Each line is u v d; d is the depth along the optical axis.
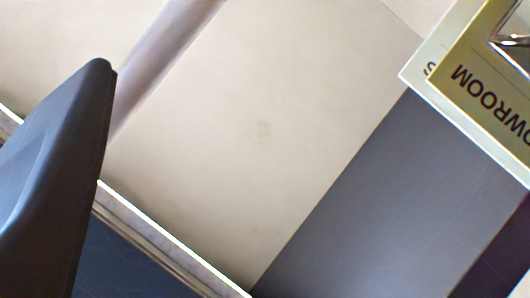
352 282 0.639
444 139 0.658
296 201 0.727
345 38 0.719
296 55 0.714
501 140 0.427
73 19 0.680
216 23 0.700
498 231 0.566
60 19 0.678
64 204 0.125
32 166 0.134
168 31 0.318
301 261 0.699
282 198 0.725
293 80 0.716
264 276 0.724
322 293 0.657
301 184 0.726
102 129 0.136
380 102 0.731
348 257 0.659
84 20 0.681
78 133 0.132
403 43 0.728
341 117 0.726
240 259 0.724
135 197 0.703
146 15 0.689
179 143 0.705
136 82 0.318
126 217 0.548
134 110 0.321
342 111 0.726
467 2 0.442
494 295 0.570
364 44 0.723
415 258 0.606
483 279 0.568
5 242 0.117
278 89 0.714
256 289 0.721
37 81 0.680
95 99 0.137
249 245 0.724
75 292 0.491
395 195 0.661
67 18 0.679
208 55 0.701
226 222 0.719
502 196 0.580
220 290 0.564
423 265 0.597
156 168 0.704
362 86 0.726
